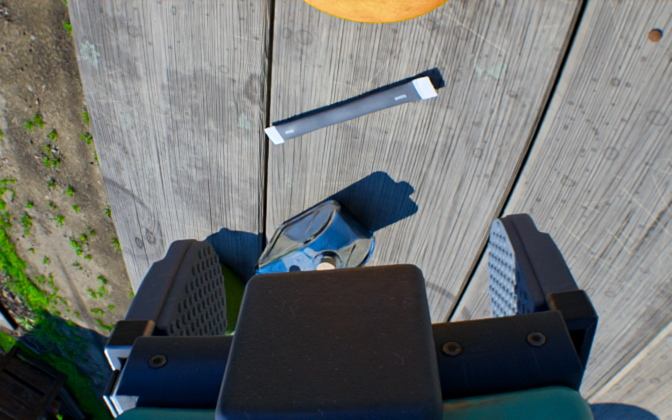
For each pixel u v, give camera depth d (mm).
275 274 100
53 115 1734
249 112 341
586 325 115
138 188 440
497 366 100
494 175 304
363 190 350
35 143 1898
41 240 2439
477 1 238
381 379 75
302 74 307
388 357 78
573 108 255
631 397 393
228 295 433
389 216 357
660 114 235
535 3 227
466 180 314
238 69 321
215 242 450
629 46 220
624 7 209
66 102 1663
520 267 137
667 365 351
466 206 327
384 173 334
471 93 274
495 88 267
